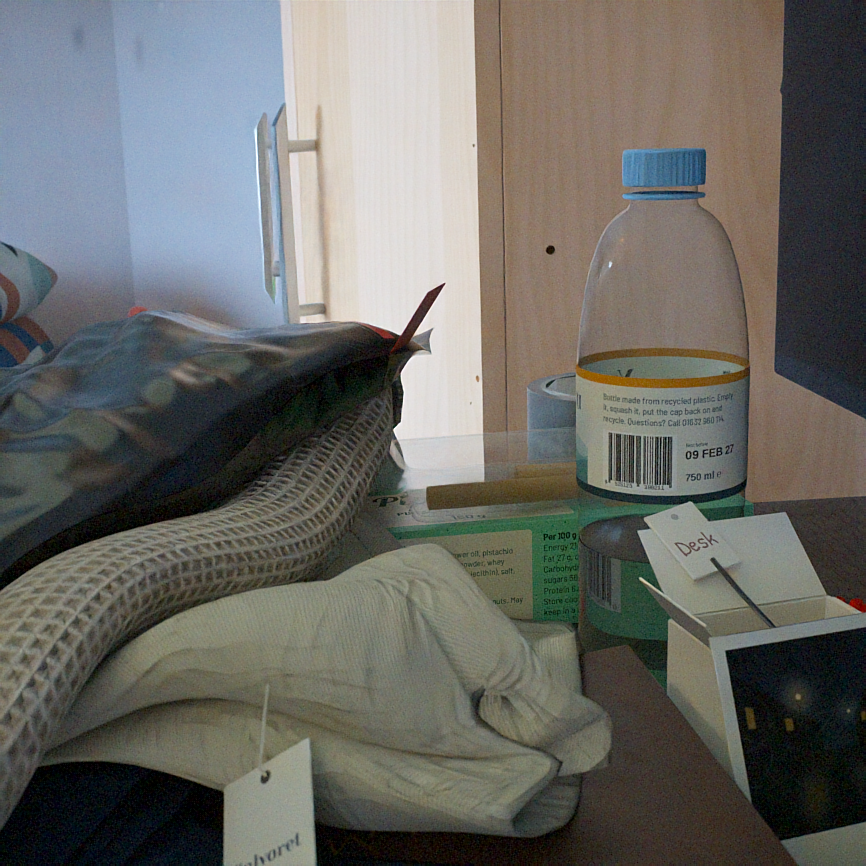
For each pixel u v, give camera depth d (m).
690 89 0.979
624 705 0.432
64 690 0.324
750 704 0.418
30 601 0.348
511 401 1.022
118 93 2.875
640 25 0.964
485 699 0.376
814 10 0.706
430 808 0.337
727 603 0.483
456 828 0.345
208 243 2.779
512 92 0.967
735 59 0.977
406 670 0.358
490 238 0.991
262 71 2.572
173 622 0.355
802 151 0.736
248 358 0.512
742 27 0.972
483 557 0.633
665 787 0.378
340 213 1.209
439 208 1.038
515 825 0.342
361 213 1.169
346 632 0.353
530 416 0.752
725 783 0.376
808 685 0.424
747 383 0.525
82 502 0.416
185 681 0.351
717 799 0.368
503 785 0.343
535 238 0.994
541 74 0.966
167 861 0.348
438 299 1.061
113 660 0.355
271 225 1.698
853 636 0.432
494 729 0.373
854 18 0.656
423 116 1.041
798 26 0.731
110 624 0.351
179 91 2.743
